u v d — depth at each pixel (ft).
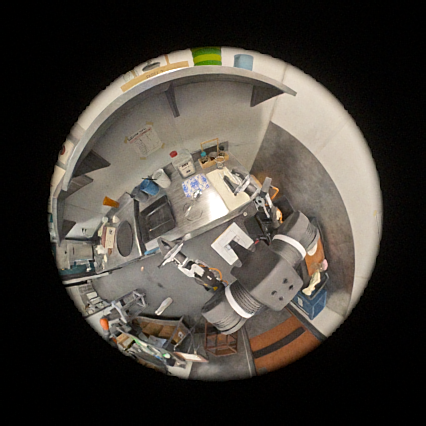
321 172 0.937
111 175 0.973
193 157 1.930
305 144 0.961
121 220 1.734
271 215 0.995
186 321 2.838
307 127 0.627
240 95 0.668
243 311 0.307
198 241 4.302
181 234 1.643
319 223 1.418
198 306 3.255
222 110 0.997
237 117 1.222
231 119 1.258
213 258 4.032
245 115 1.182
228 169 1.958
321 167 0.880
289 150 1.495
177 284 3.708
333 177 0.679
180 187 1.926
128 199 1.817
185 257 0.981
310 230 0.395
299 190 1.858
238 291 0.429
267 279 0.317
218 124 1.328
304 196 1.749
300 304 1.420
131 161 1.122
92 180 0.609
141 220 1.631
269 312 2.423
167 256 0.878
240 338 1.400
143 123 0.649
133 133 0.683
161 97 0.397
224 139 1.814
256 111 1.066
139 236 1.662
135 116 0.451
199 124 1.198
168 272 3.920
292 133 1.075
